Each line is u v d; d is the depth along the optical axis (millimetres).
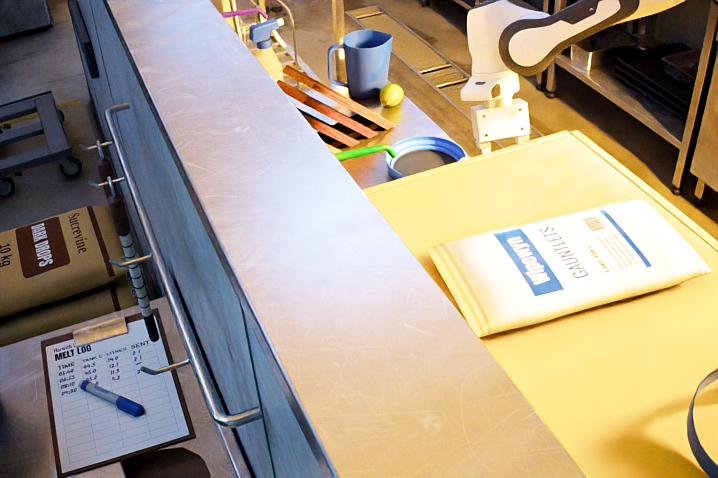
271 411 680
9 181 3215
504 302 806
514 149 1096
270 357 536
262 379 672
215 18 992
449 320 542
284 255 606
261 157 720
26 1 4533
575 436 703
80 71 4200
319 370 510
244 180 691
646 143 3361
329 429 472
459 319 542
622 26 3897
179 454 1149
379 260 596
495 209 986
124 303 2110
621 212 914
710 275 867
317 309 557
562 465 441
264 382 666
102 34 1510
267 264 598
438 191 1022
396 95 1933
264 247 615
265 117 779
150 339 1260
